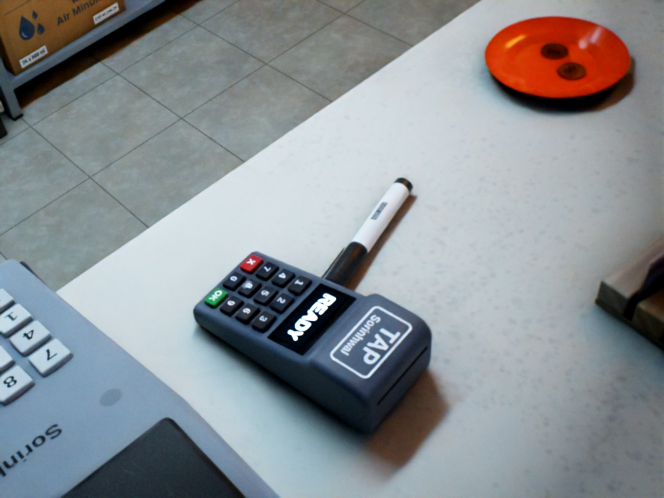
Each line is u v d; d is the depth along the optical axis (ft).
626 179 2.487
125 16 8.260
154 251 2.631
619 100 2.707
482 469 1.985
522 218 2.459
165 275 2.557
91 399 1.550
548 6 3.089
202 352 2.347
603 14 3.004
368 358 2.018
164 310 2.469
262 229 2.611
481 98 2.827
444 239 2.459
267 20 8.441
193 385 2.280
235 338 2.261
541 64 2.862
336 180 2.695
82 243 6.837
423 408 2.115
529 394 2.089
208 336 2.379
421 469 2.011
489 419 2.065
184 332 2.403
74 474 1.413
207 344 2.361
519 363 2.151
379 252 2.470
